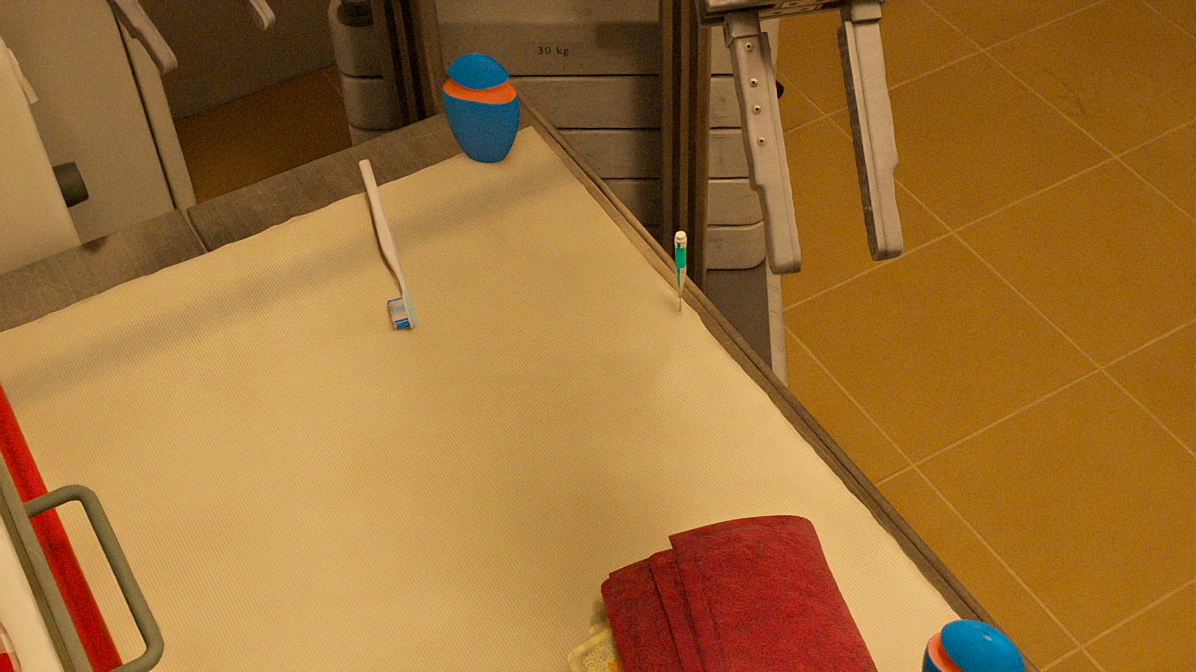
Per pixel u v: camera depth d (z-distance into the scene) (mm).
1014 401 2213
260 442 1109
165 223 1266
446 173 1299
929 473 2130
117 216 1965
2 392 1097
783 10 666
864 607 1008
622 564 1034
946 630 892
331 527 1059
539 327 1179
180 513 1068
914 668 978
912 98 2669
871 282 2376
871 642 992
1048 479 2120
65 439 1113
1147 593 1995
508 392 1137
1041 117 2629
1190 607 1980
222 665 987
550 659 987
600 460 1093
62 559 996
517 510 1064
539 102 1880
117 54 1820
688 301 1198
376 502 1071
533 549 1043
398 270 1208
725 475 1082
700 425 1113
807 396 2227
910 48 2762
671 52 1688
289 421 1120
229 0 2575
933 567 1033
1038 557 2035
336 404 1131
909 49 2760
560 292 1205
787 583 969
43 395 1143
